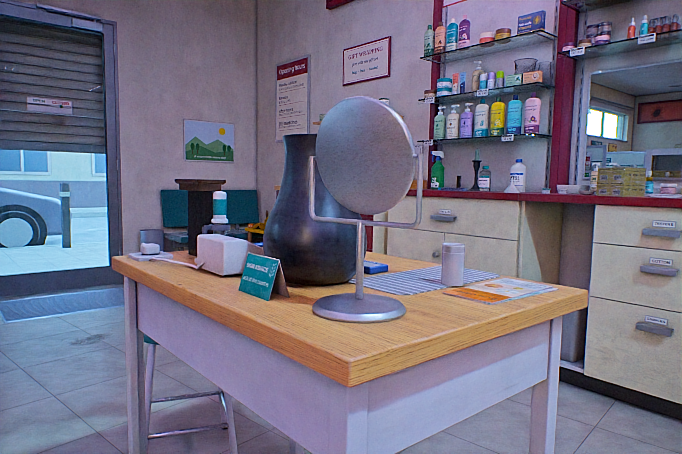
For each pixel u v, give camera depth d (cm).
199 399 212.7
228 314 76.3
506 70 290.4
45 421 191.4
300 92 448.9
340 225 89.8
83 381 229.3
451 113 300.4
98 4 407.8
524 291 89.1
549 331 91.0
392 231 311.0
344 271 91.7
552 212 262.6
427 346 63.3
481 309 77.4
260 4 494.6
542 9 272.0
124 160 431.5
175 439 179.9
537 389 93.7
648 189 223.6
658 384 201.1
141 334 123.5
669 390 198.1
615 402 216.7
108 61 416.4
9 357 257.9
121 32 420.9
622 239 208.6
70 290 411.1
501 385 81.8
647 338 203.3
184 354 96.9
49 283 402.4
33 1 378.8
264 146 502.5
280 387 70.6
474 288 90.9
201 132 473.6
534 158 279.9
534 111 258.8
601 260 215.6
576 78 259.9
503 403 213.9
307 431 66.0
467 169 314.6
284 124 471.1
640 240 203.4
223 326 83.4
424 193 287.7
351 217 92.1
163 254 121.5
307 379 65.4
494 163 299.6
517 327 77.4
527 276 251.5
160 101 447.0
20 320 323.1
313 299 82.1
